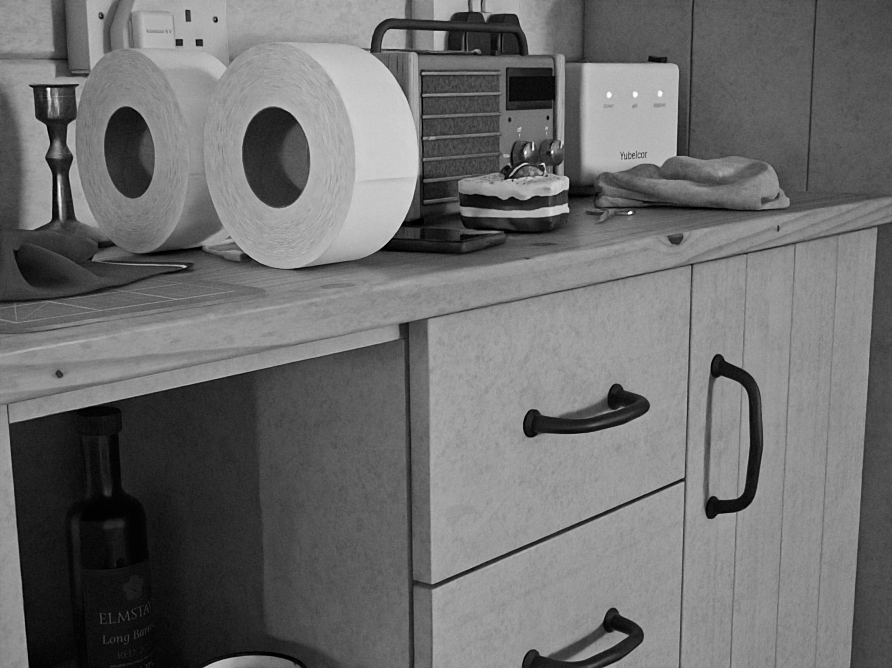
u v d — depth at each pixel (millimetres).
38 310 740
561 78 1313
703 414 1203
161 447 1107
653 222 1181
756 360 1265
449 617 965
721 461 1241
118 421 1062
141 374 713
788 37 1512
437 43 1436
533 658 1045
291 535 1026
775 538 1348
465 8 1462
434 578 946
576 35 1675
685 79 1602
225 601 1091
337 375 964
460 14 1443
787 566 1379
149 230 992
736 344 1231
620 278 1074
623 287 1076
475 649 994
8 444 698
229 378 1038
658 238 1080
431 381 914
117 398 745
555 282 981
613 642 1141
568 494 1058
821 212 1292
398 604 966
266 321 774
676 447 1175
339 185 864
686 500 1203
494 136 1244
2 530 702
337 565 999
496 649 1014
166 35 1130
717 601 1273
